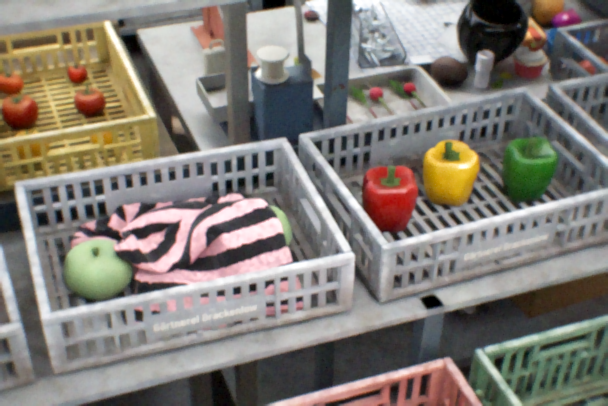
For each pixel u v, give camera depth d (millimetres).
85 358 1308
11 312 1238
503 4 2151
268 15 2349
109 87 2062
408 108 2042
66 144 1901
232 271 1374
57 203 1492
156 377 1312
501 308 2517
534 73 2136
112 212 1526
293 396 2279
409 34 2280
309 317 1384
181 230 1431
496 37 2061
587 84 1704
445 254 1413
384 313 1412
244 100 1662
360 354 2384
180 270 1414
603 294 2556
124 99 2028
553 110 1690
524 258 1479
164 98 2357
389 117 1597
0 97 2025
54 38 2208
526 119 1685
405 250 1375
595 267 1498
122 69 1981
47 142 1755
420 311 1417
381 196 1461
